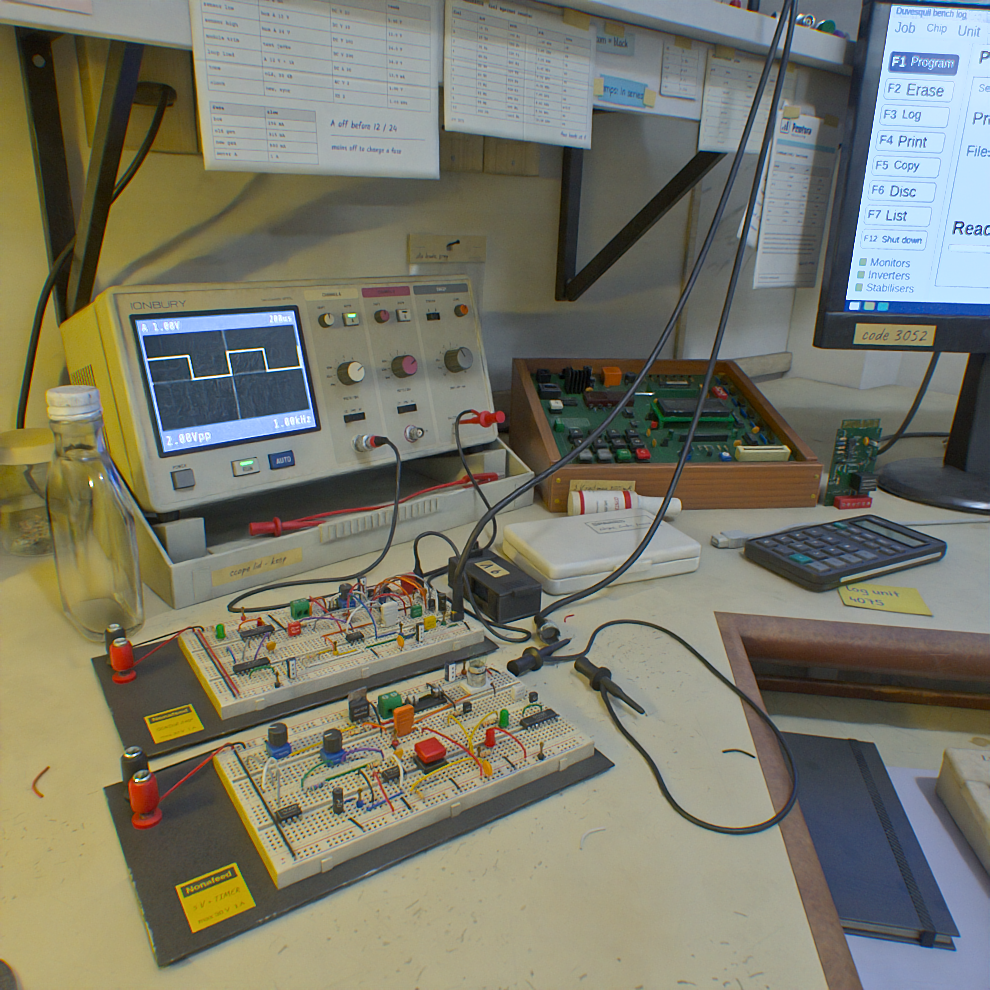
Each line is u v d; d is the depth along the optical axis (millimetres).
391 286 702
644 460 778
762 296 1364
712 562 661
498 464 770
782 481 780
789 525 734
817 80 724
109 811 371
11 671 476
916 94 687
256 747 398
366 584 558
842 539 681
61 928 312
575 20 542
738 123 673
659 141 1114
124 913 319
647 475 756
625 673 498
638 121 1080
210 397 596
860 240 720
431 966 302
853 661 561
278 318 633
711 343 1314
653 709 463
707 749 431
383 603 531
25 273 693
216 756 391
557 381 910
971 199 716
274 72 433
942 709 634
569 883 342
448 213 937
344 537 632
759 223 724
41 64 644
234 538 662
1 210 670
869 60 675
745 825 378
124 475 593
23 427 696
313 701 451
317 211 839
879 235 720
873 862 464
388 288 700
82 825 363
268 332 627
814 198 761
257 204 798
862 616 581
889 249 724
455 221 946
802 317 1416
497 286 1011
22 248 686
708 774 411
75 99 680
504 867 349
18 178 671
